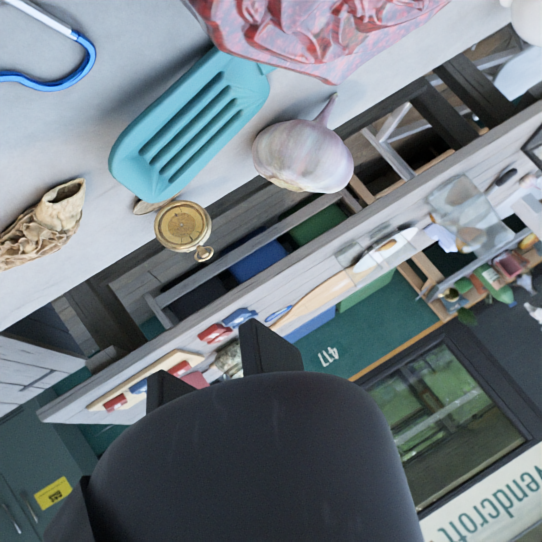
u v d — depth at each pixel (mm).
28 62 242
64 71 256
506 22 463
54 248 332
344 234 1440
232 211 3060
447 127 2014
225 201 1888
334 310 3443
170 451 128
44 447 3316
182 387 177
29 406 3375
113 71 273
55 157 303
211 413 130
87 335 3450
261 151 385
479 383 3603
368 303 3751
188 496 119
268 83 342
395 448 133
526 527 3392
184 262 3302
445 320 3605
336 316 3748
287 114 397
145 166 313
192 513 116
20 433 3344
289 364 164
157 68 287
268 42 193
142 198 334
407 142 3627
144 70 284
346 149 386
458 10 404
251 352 155
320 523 110
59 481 3268
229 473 119
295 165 375
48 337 2003
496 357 3616
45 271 400
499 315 3672
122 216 393
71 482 3262
